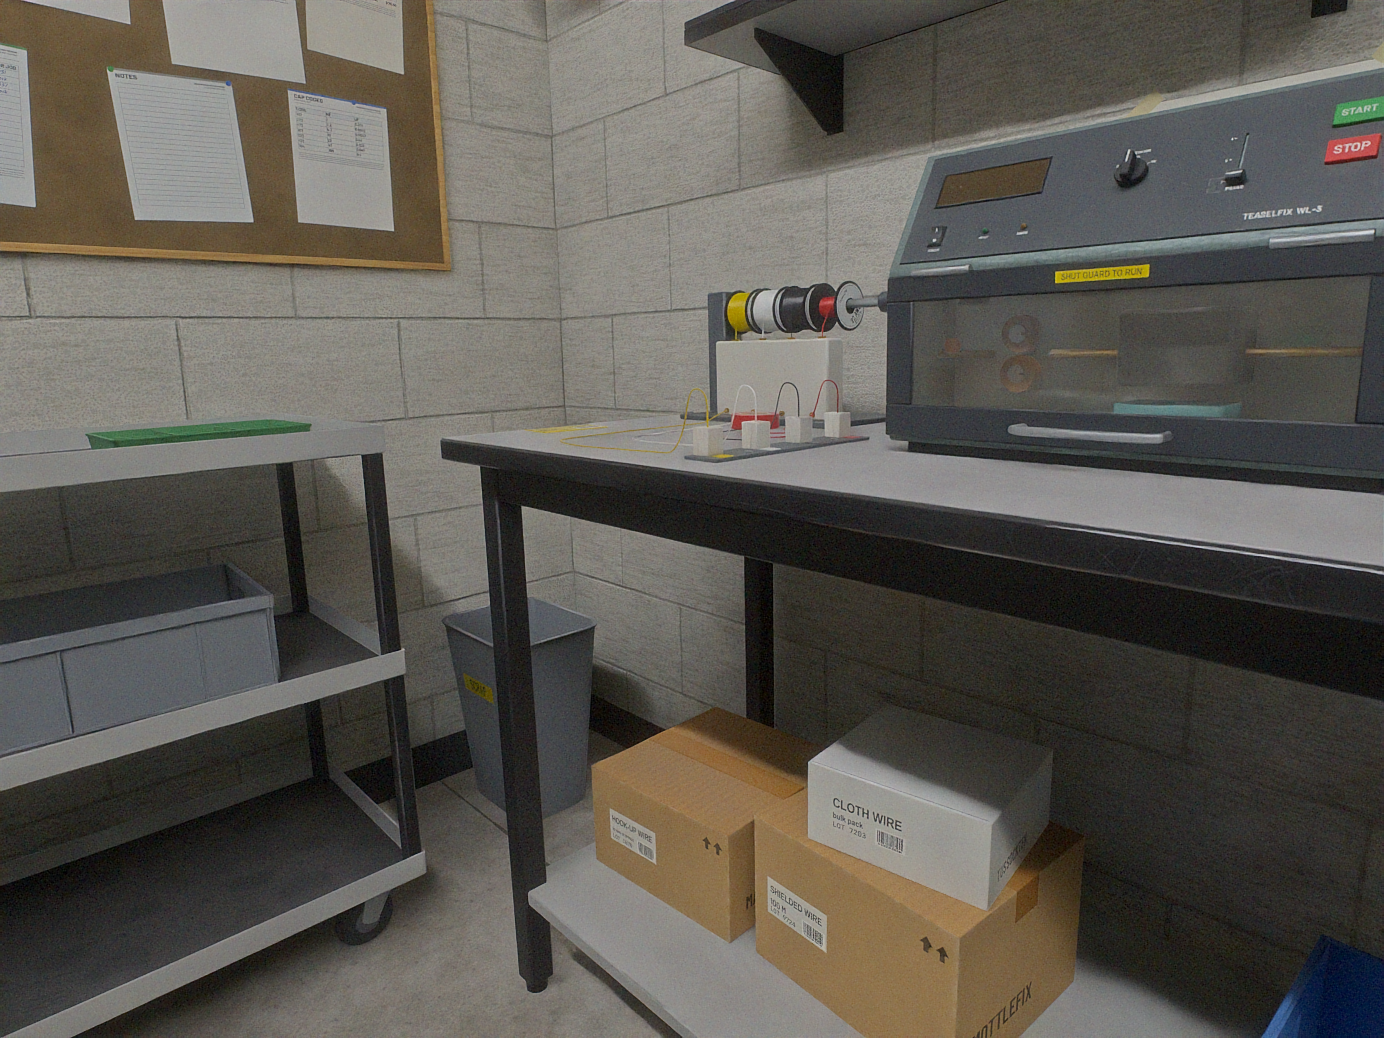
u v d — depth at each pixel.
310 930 1.389
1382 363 0.545
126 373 1.381
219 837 1.430
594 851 1.299
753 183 1.475
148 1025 1.191
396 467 1.728
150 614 1.321
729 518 0.782
